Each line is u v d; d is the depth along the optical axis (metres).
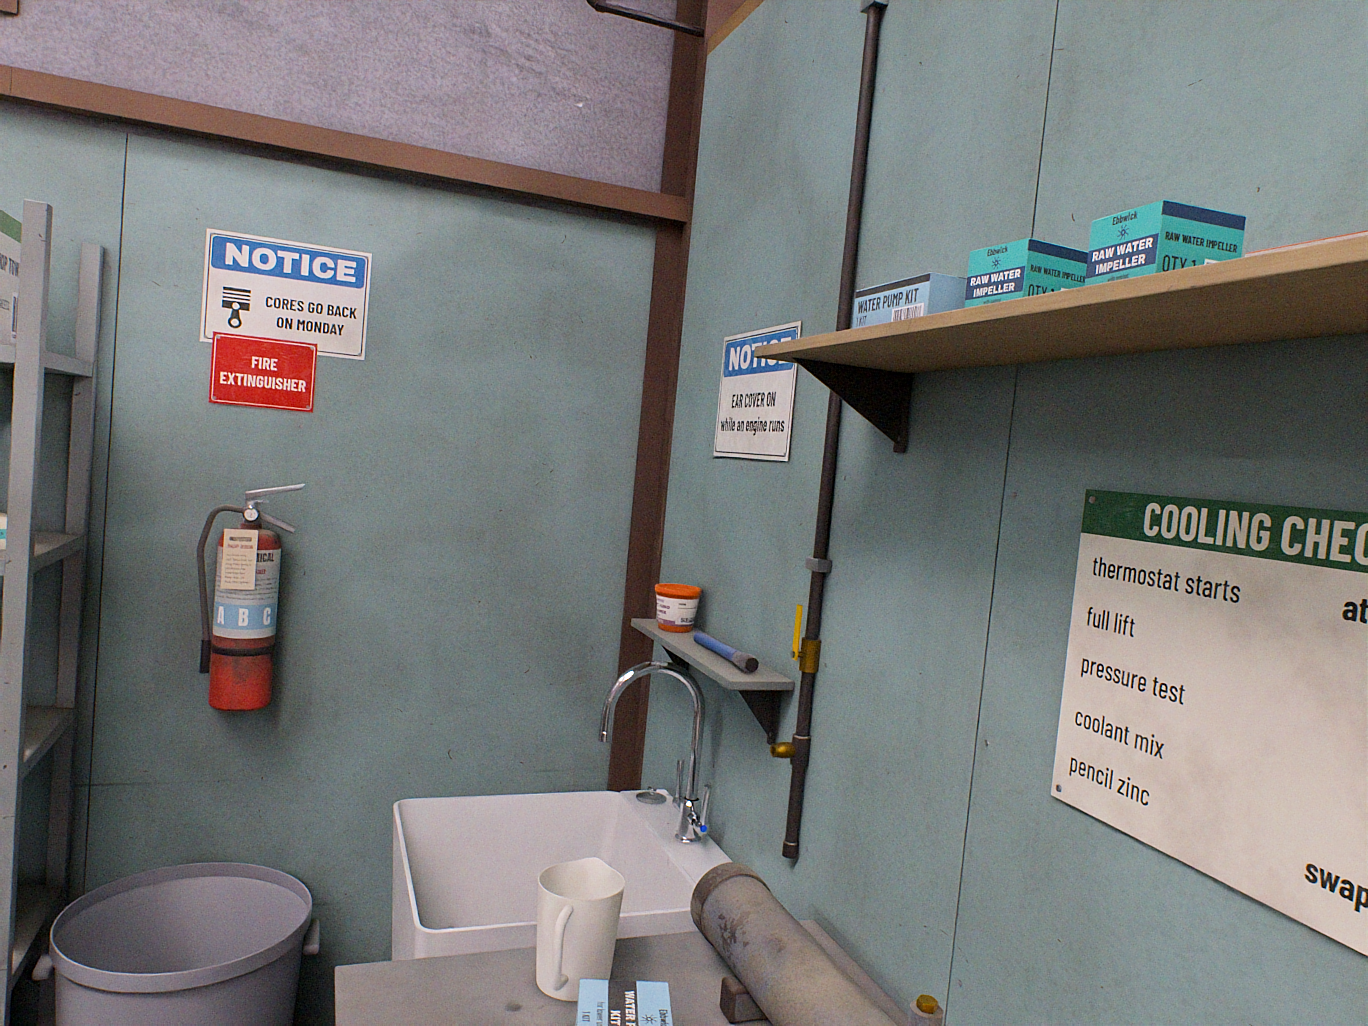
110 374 2.092
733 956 1.216
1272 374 0.850
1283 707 0.815
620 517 2.531
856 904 1.421
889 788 1.361
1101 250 0.831
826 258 1.639
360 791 2.356
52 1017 2.124
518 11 2.337
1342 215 0.800
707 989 1.298
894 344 1.090
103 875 2.171
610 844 2.121
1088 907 1.007
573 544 2.492
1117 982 0.965
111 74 2.050
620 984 1.180
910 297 1.077
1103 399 1.034
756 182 1.938
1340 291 0.638
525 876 2.066
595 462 2.494
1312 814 0.786
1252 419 0.866
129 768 2.171
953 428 1.277
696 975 1.331
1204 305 0.723
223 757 2.239
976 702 1.197
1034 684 1.103
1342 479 0.786
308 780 2.310
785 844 1.589
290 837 2.307
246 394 2.188
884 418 1.369
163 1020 1.782
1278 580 0.827
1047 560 1.097
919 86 1.407
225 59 2.125
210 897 2.211
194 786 2.222
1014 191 1.193
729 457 1.975
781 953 1.147
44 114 2.011
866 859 1.404
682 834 1.888
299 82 2.178
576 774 2.549
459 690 2.420
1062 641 1.067
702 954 1.388
